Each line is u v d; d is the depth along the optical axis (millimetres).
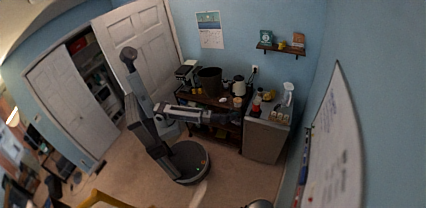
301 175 766
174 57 1929
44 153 1460
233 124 1885
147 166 2113
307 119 1295
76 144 1773
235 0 1175
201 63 1912
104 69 2556
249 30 1332
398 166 104
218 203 1601
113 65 1188
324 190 455
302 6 925
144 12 1317
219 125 1910
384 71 217
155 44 1586
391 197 86
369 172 218
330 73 789
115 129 2554
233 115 1311
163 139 1311
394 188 90
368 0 223
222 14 1335
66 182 1856
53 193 1432
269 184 1656
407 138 97
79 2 1221
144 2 1257
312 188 599
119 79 1285
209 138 2211
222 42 1559
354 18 383
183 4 1419
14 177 1027
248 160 1967
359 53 385
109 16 990
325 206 379
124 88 1361
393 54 160
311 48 1132
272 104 1521
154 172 2027
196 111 1218
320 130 790
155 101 1804
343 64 569
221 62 1760
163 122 1258
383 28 185
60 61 1378
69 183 1865
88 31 2130
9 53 497
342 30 554
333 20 687
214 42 1604
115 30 1099
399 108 144
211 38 1585
